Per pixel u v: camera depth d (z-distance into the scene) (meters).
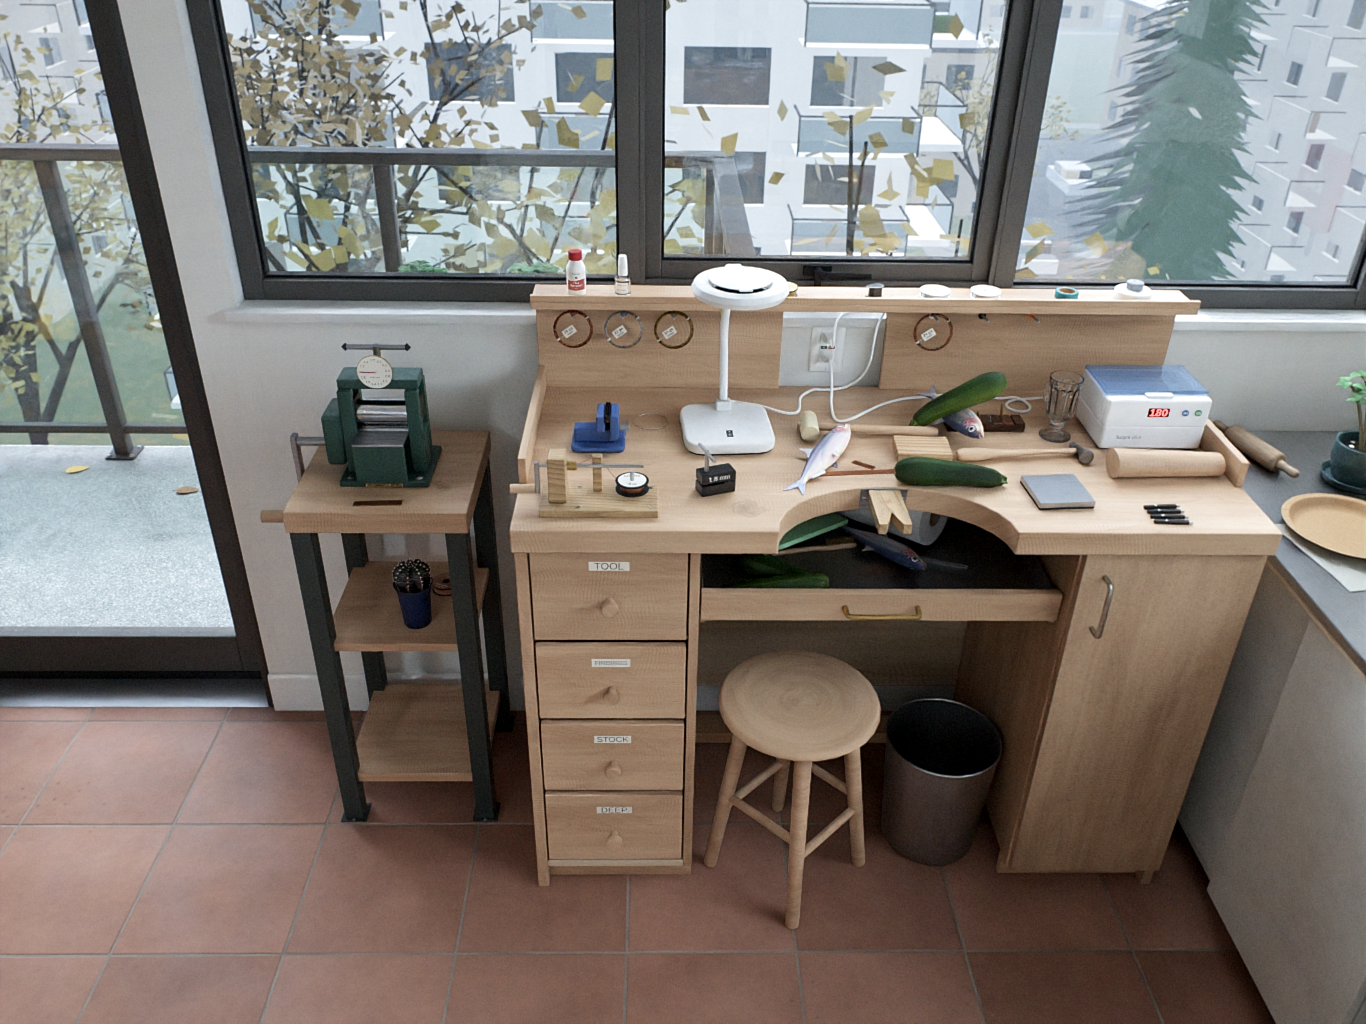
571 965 2.174
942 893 2.337
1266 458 2.252
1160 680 2.050
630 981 2.146
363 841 2.431
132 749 2.660
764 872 2.377
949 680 2.714
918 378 2.319
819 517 2.227
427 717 2.590
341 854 2.399
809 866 2.393
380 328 2.282
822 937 2.239
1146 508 1.927
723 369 2.145
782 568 2.067
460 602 2.183
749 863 2.397
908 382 2.323
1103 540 1.870
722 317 2.096
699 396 2.287
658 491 1.955
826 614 2.007
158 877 2.339
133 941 2.204
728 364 2.294
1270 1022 2.094
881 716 2.552
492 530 2.441
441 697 2.651
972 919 2.282
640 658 2.026
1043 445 2.127
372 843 2.427
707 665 2.676
